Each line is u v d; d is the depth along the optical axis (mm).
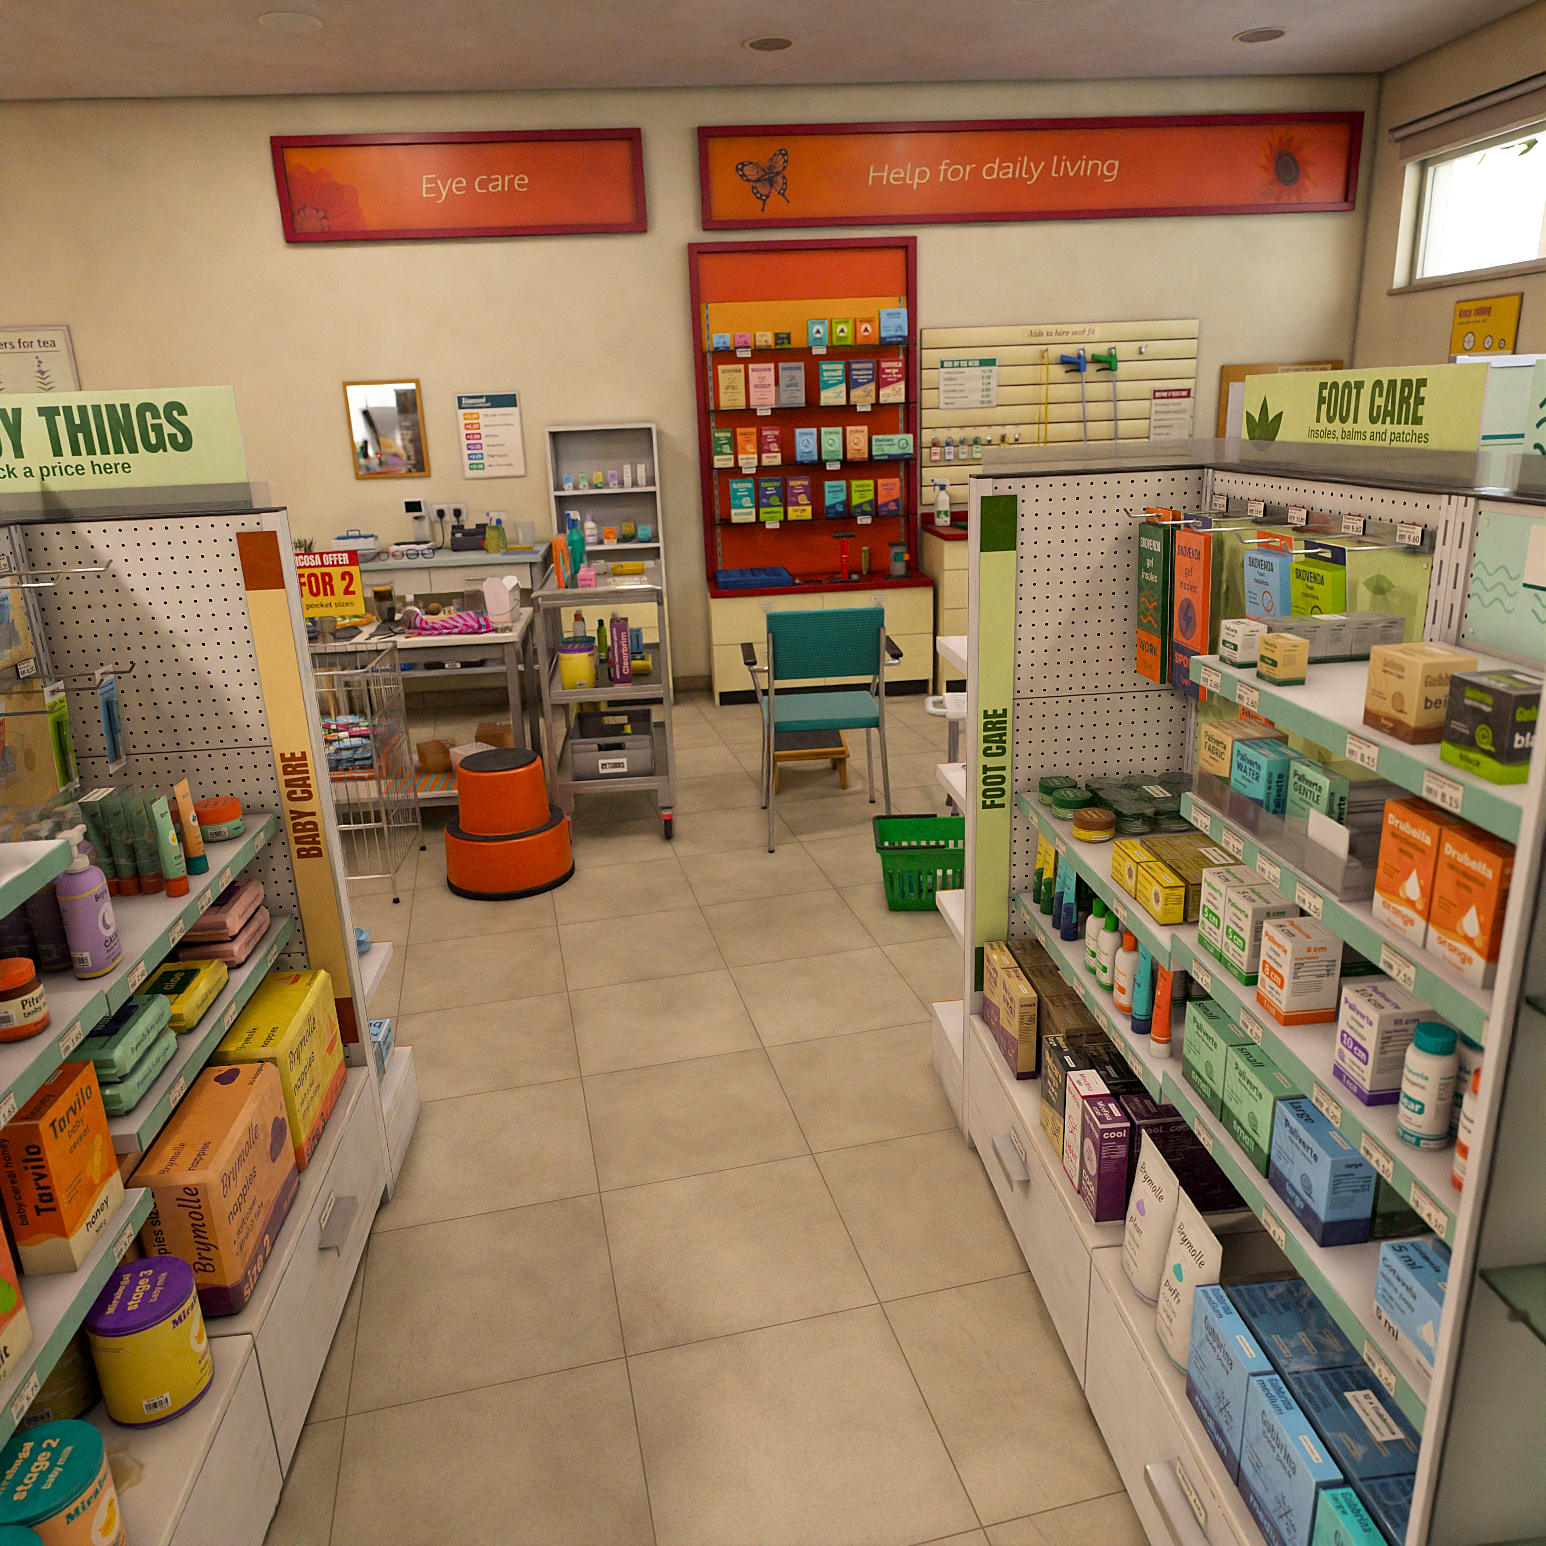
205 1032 1776
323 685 6388
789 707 4294
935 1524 1664
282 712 2082
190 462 1975
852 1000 3125
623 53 5125
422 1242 2276
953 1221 2273
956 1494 1708
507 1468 1781
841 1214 2306
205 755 2097
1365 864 1268
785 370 5886
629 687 4165
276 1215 1813
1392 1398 1253
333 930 2211
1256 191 6080
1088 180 5987
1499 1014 823
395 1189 2436
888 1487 1724
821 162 5844
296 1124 1947
